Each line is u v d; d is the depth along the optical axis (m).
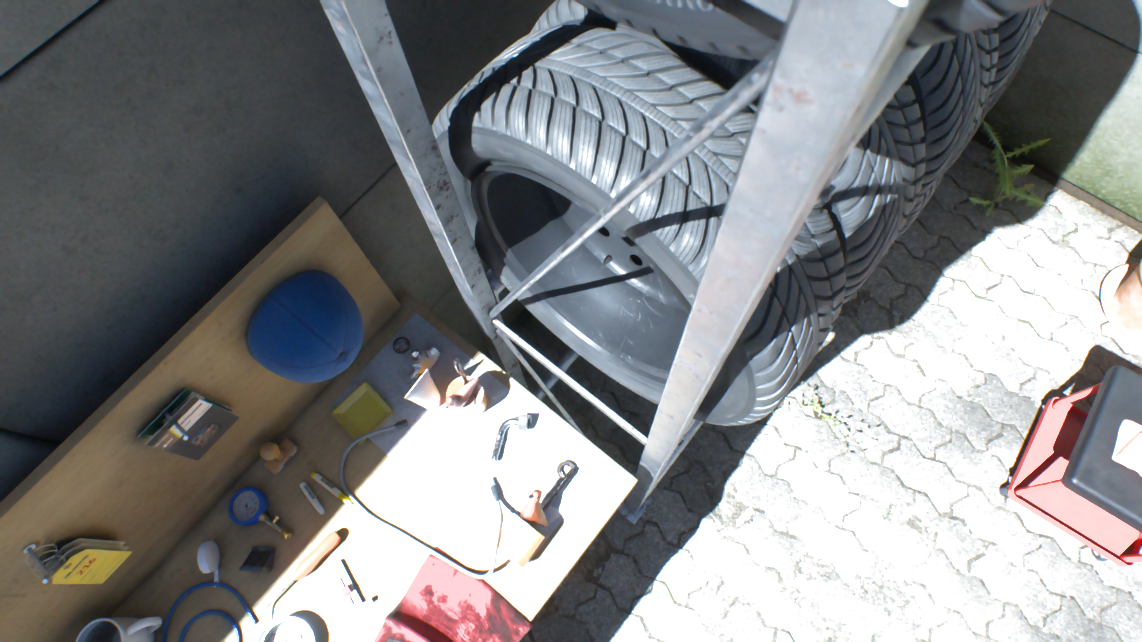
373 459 1.272
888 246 0.903
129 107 0.757
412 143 0.754
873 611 1.886
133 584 1.185
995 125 2.389
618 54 0.744
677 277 0.714
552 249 1.128
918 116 0.824
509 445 1.269
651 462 1.195
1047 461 1.935
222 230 0.981
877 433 2.074
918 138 0.845
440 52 1.141
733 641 1.876
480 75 0.843
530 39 0.837
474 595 1.172
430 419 1.295
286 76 0.910
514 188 1.028
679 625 1.897
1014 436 2.050
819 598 1.906
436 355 1.319
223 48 0.809
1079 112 2.148
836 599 1.903
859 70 0.262
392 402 1.311
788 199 0.355
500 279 1.165
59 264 0.800
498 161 0.855
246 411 1.156
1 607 0.943
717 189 0.690
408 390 1.319
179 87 0.792
